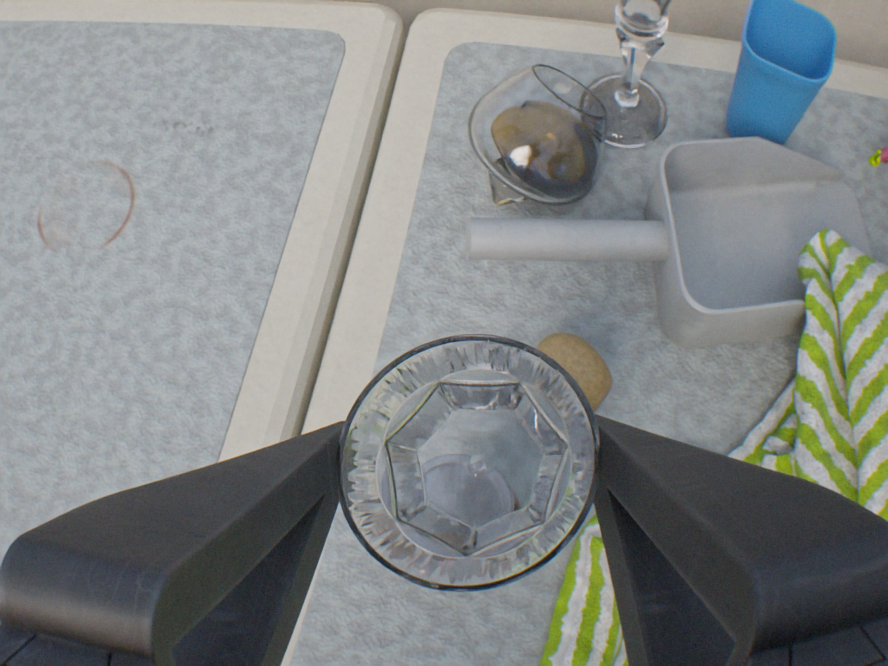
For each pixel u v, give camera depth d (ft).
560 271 1.462
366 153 1.754
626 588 0.312
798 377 1.066
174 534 0.261
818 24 1.271
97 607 0.216
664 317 1.309
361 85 1.824
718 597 0.202
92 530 0.257
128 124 1.916
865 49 1.912
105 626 0.214
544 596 1.133
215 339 1.550
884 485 0.855
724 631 0.263
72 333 1.627
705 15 2.087
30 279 1.729
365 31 1.914
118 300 1.648
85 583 0.222
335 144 1.749
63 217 1.805
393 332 1.476
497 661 1.086
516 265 1.492
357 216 1.727
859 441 0.925
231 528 0.276
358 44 1.895
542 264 1.480
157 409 1.491
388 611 1.183
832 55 1.200
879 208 1.329
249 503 0.301
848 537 0.177
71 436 1.494
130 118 1.926
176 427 1.462
